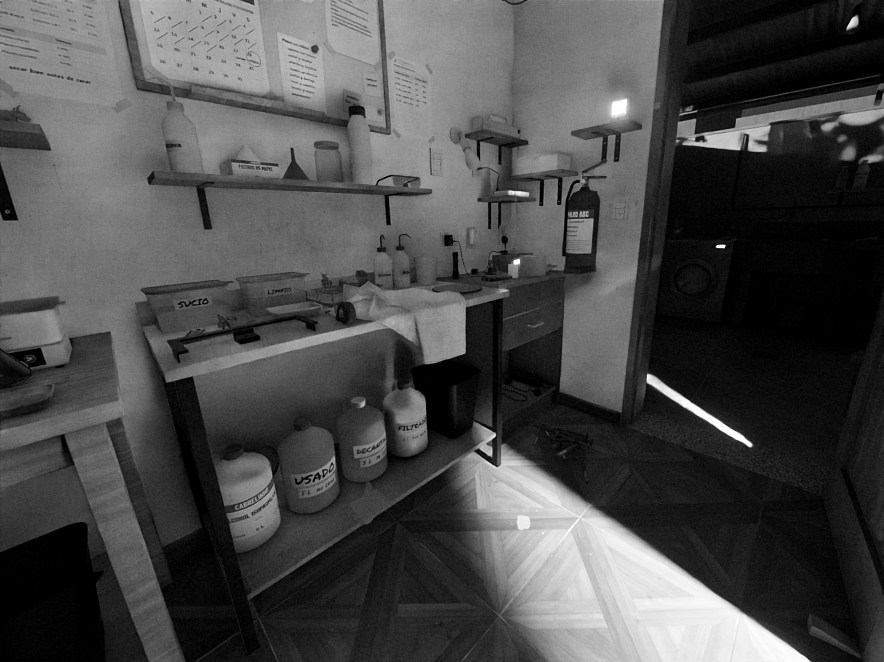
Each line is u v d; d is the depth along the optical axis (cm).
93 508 56.3
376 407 164.3
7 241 80.3
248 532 97.8
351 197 138.5
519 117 194.4
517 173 185.3
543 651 88.6
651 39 144.8
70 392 57.4
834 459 128.4
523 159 181.2
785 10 232.7
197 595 104.4
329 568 112.4
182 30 94.5
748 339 316.9
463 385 144.6
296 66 115.7
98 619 72.7
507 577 108.0
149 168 95.7
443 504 137.6
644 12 144.6
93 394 56.5
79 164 86.4
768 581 103.8
